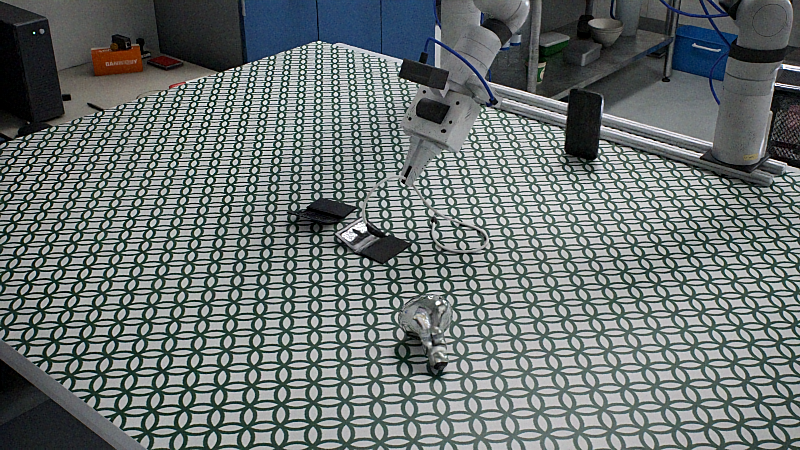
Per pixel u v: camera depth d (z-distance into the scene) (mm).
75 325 1366
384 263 1519
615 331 1347
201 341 1329
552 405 1201
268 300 1423
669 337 1333
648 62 5153
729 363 1278
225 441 1144
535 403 1205
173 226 1633
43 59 2368
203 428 1165
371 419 1179
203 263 1521
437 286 1456
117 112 2114
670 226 1626
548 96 3990
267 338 1335
